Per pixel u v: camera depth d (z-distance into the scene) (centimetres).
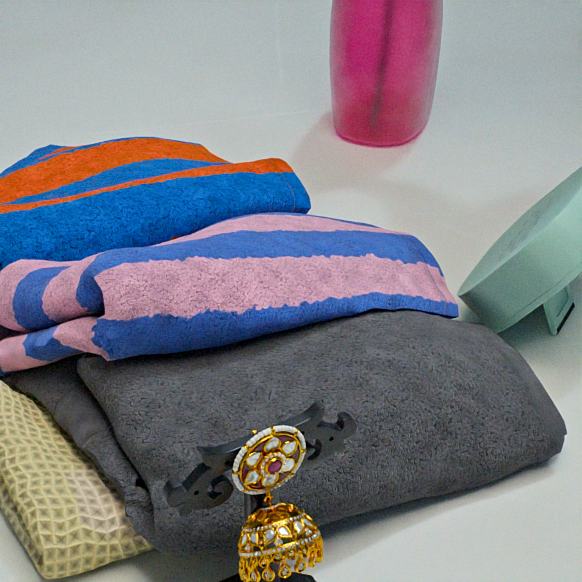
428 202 74.9
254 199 65.6
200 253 53.0
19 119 83.7
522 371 57.0
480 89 87.9
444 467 52.8
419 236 71.7
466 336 57.8
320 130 82.5
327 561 51.0
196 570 50.5
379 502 51.3
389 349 54.0
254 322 53.0
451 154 79.9
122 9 99.8
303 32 96.1
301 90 87.5
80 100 86.1
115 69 90.3
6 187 68.4
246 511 44.1
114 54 92.5
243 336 53.2
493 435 53.8
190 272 51.8
